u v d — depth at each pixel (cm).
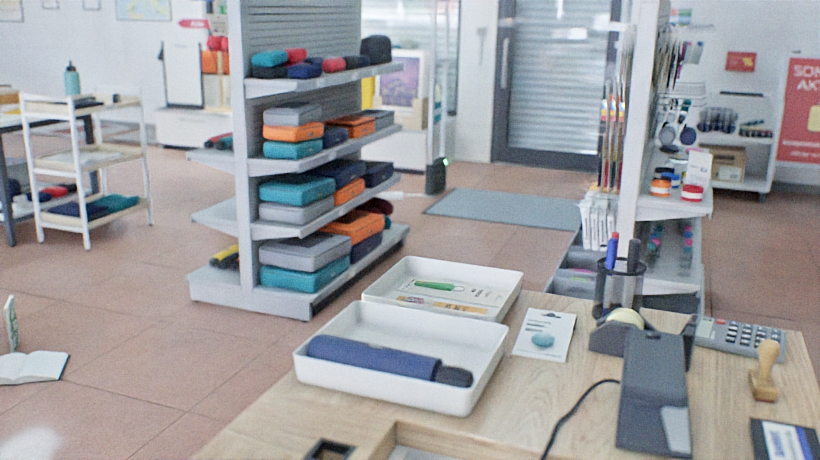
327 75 338.8
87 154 456.3
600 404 98.7
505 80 664.2
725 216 528.7
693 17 595.3
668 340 98.3
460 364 108.3
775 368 109.4
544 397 100.2
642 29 254.1
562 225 496.1
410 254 435.1
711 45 596.2
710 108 576.2
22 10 839.6
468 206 537.6
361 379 98.1
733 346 113.6
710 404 99.1
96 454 238.6
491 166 674.2
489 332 112.7
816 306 370.7
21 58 859.9
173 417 260.9
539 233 480.1
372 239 395.7
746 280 404.5
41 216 437.3
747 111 549.2
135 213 505.5
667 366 91.1
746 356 113.1
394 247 436.5
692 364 110.2
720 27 590.2
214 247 440.0
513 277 136.1
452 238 466.2
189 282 358.1
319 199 347.0
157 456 238.5
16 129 425.3
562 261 355.6
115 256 421.1
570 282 331.1
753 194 593.5
